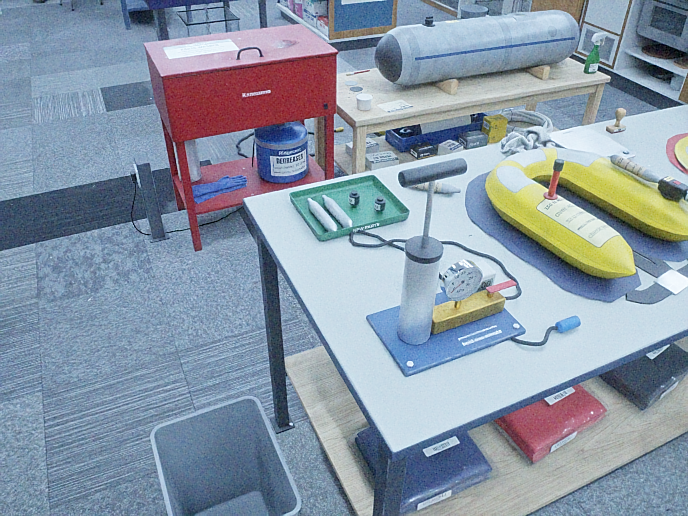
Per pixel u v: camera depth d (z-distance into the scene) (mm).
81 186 3220
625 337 1080
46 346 2247
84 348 2243
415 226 1364
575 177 1430
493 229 1351
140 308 2432
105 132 3772
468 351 1033
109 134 3749
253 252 2756
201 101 2335
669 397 1715
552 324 1106
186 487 1633
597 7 4465
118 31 5570
